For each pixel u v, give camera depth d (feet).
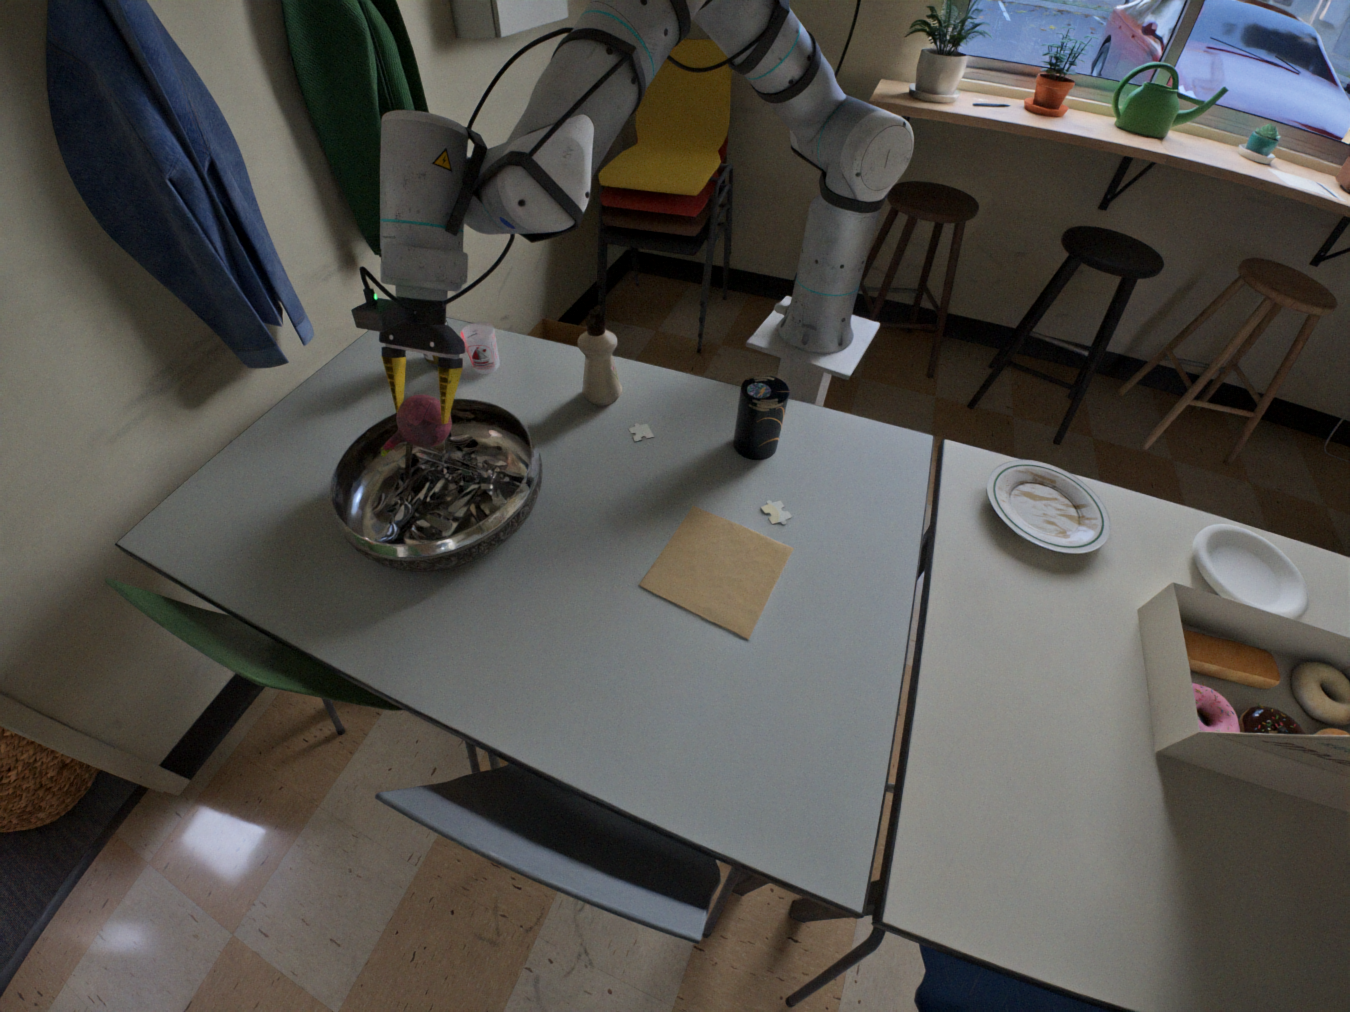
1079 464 6.259
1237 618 2.140
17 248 2.302
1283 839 1.702
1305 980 1.408
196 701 4.056
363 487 2.837
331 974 3.333
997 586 2.442
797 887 1.728
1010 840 1.785
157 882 3.623
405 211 1.943
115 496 3.136
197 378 3.426
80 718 3.214
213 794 4.053
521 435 2.979
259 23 2.996
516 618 2.379
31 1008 2.967
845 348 3.636
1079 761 1.941
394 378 2.341
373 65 3.452
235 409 3.749
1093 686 2.126
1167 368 6.956
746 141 7.141
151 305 3.021
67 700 3.113
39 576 2.819
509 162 1.714
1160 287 6.338
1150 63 4.617
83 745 3.230
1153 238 6.010
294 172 3.588
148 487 3.319
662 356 7.673
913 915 1.659
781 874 1.751
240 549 2.631
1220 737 1.721
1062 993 1.509
